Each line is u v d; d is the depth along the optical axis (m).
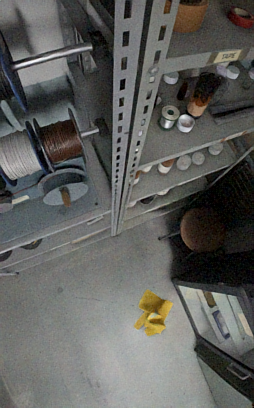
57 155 0.549
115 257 1.737
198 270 1.479
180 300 1.580
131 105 0.377
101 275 1.686
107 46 0.347
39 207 0.971
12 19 0.498
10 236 0.920
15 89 0.302
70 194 0.884
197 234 1.326
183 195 1.407
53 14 0.534
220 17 0.366
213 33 0.342
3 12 0.467
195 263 1.756
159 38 0.325
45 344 1.495
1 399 1.318
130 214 1.344
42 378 1.411
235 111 0.747
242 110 0.735
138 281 1.686
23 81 0.698
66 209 0.975
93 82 0.752
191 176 1.052
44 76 0.716
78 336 1.530
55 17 0.545
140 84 0.337
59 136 0.527
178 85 0.770
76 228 1.317
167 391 1.427
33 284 1.632
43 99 0.807
